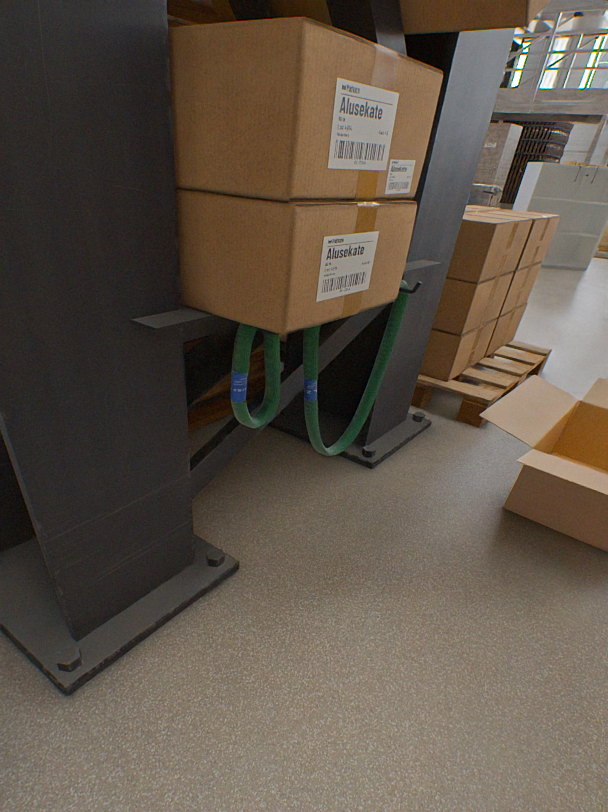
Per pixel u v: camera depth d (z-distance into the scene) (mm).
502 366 2032
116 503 800
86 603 855
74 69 479
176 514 941
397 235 751
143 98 542
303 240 583
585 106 6253
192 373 1240
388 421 1619
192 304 719
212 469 1015
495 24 783
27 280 534
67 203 530
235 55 506
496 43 1066
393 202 704
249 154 549
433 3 798
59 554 753
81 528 764
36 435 629
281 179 539
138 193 588
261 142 533
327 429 1650
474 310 1710
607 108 6140
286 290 606
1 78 439
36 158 488
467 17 793
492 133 7126
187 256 682
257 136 533
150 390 746
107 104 517
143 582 958
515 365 2054
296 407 1754
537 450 1237
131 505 830
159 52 533
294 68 477
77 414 663
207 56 526
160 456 831
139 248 622
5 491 996
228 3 974
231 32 498
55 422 642
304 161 534
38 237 523
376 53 543
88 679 840
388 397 1522
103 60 495
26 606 941
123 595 927
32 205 505
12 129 462
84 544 785
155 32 521
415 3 810
